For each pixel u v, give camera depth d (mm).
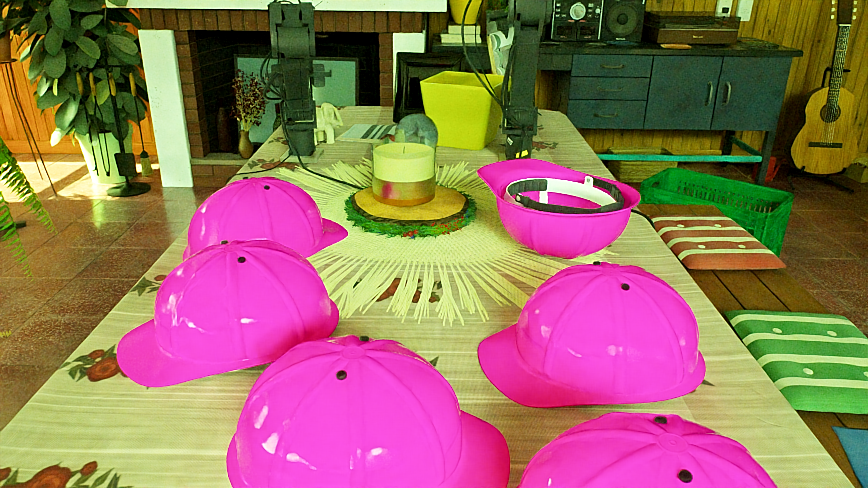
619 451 506
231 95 3909
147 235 3066
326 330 851
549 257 1091
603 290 750
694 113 3535
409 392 591
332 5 3247
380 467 560
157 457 652
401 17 3334
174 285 793
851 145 3735
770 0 3838
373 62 3592
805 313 1482
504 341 834
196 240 1024
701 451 499
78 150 4245
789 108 4089
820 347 1348
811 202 3576
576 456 519
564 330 738
